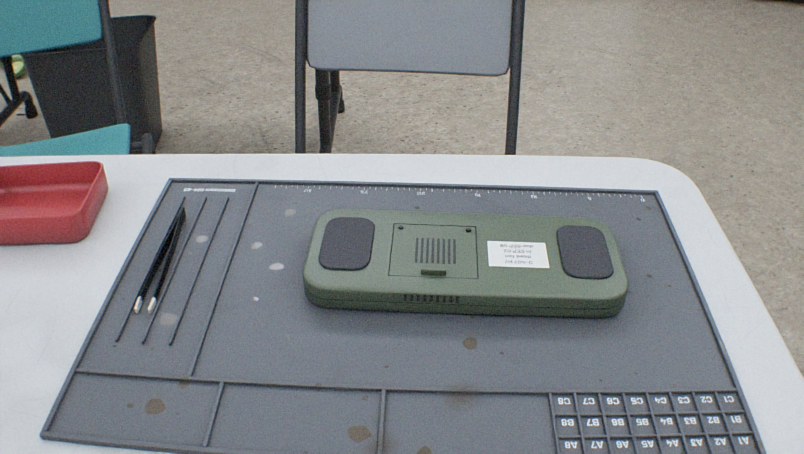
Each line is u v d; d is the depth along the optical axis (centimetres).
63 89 195.6
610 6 337.5
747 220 191.5
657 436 42.2
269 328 50.1
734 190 204.0
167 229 58.9
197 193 63.9
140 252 56.8
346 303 51.2
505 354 48.3
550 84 260.3
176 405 44.1
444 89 254.8
